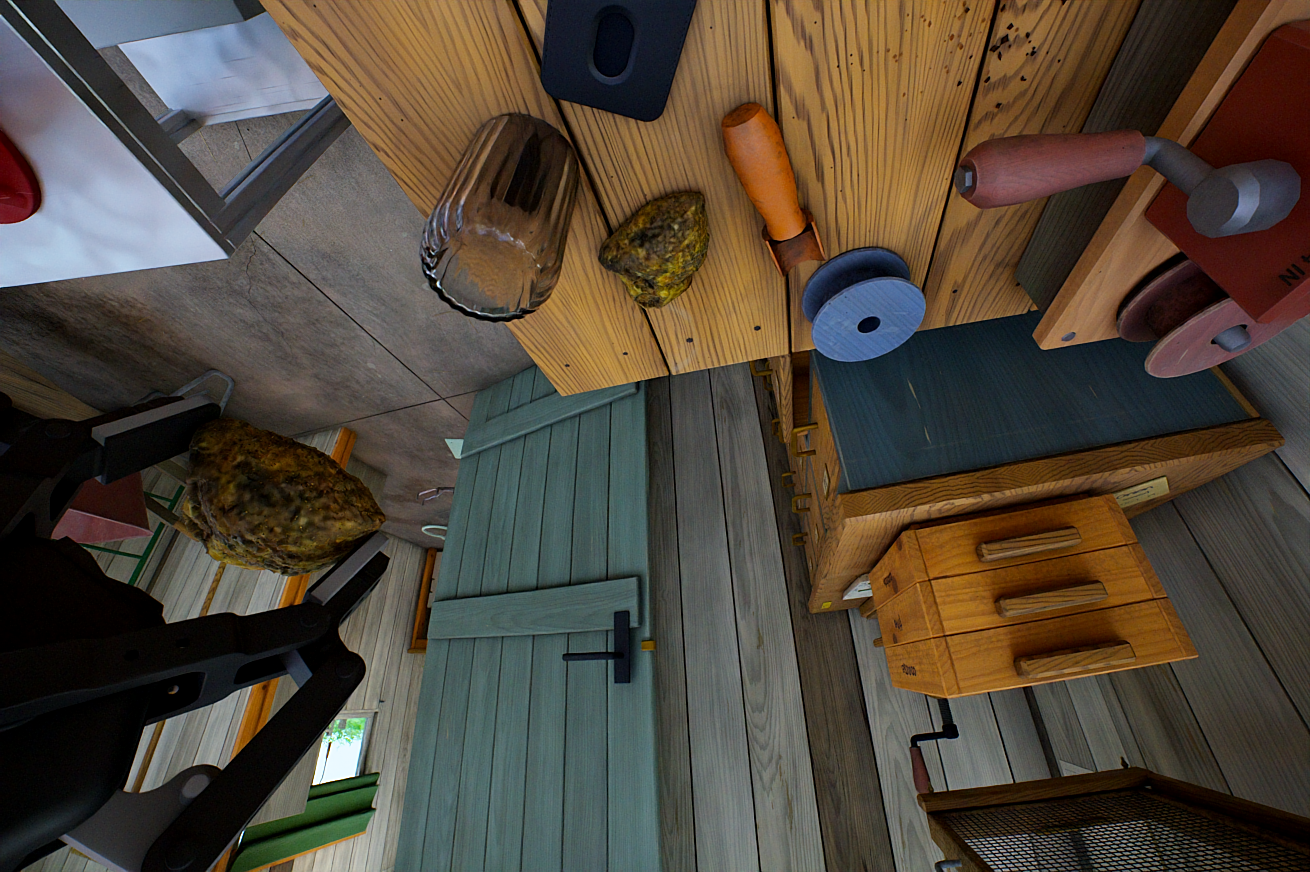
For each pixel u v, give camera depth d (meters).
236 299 1.169
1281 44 0.115
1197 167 0.135
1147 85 0.168
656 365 0.393
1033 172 0.151
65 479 0.098
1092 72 0.188
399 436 1.938
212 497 0.120
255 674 0.106
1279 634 0.334
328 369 1.493
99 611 0.080
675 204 0.243
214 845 0.069
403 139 0.208
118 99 0.302
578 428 1.279
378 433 1.905
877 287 0.276
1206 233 0.135
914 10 0.170
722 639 1.039
